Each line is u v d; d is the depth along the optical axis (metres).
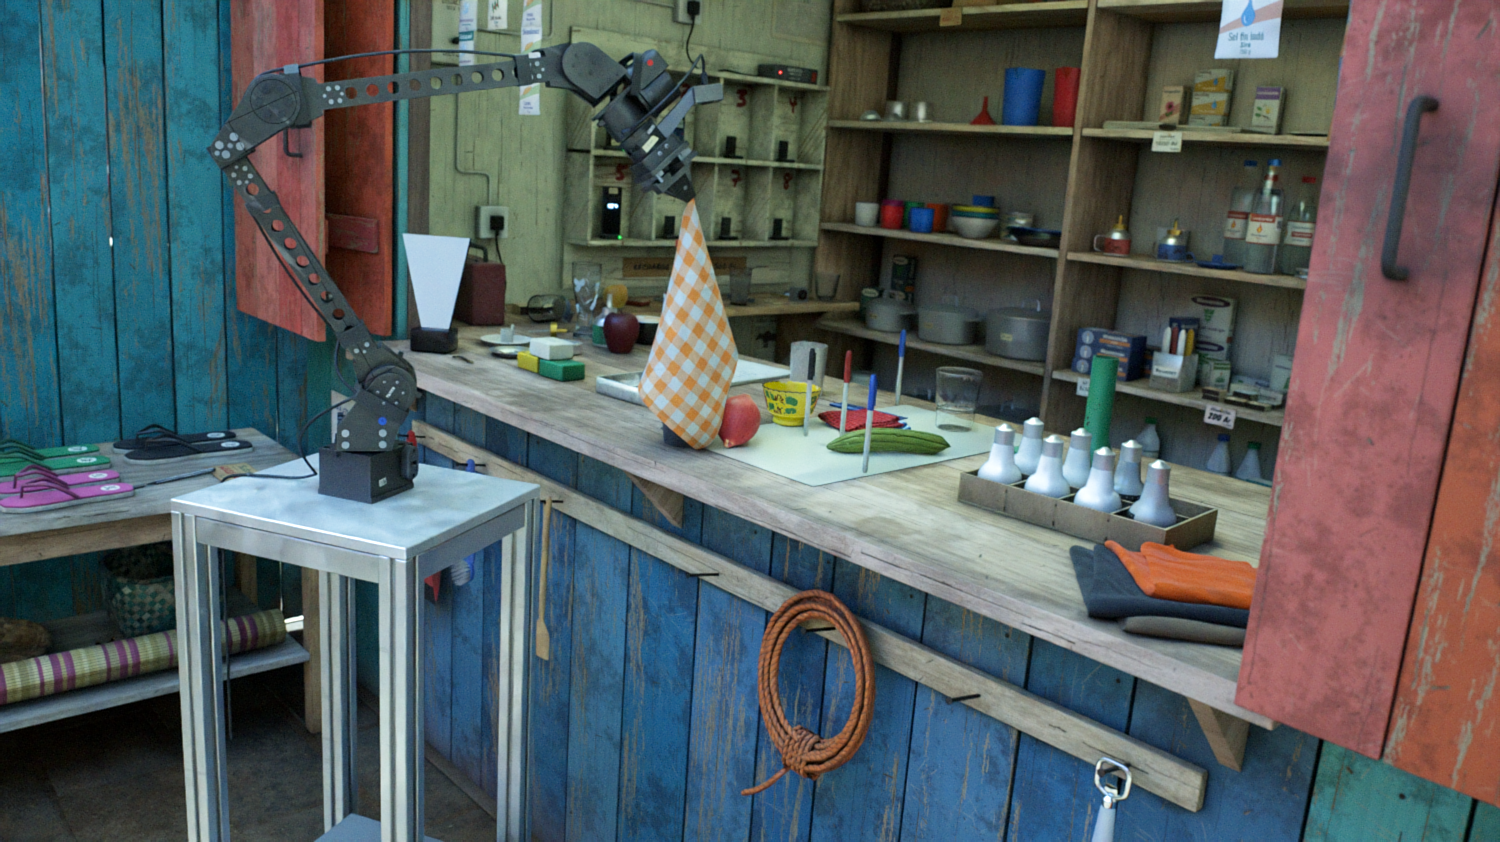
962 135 3.808
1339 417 0.870
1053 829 1.329
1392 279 0.811
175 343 2.748
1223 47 1.200
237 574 2.848
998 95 3.711
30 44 2.419
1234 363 3.217
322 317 1.538
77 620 2.597
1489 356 0.791
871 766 1.539
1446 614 0.827
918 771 1.475
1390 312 0.836
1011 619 1.197
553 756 2.159
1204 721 1.095
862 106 3.923
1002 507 1.485
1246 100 3.118
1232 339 3.214
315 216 2.281
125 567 2.640
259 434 2.775
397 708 1.427
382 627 1.412
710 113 3.438
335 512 1.491
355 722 1.879
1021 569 1.283
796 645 1.626
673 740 1.866
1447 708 0.832
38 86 2.446
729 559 1.706
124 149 2.586
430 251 2.324
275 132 1.481
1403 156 0.785
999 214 3.754
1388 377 0.841
